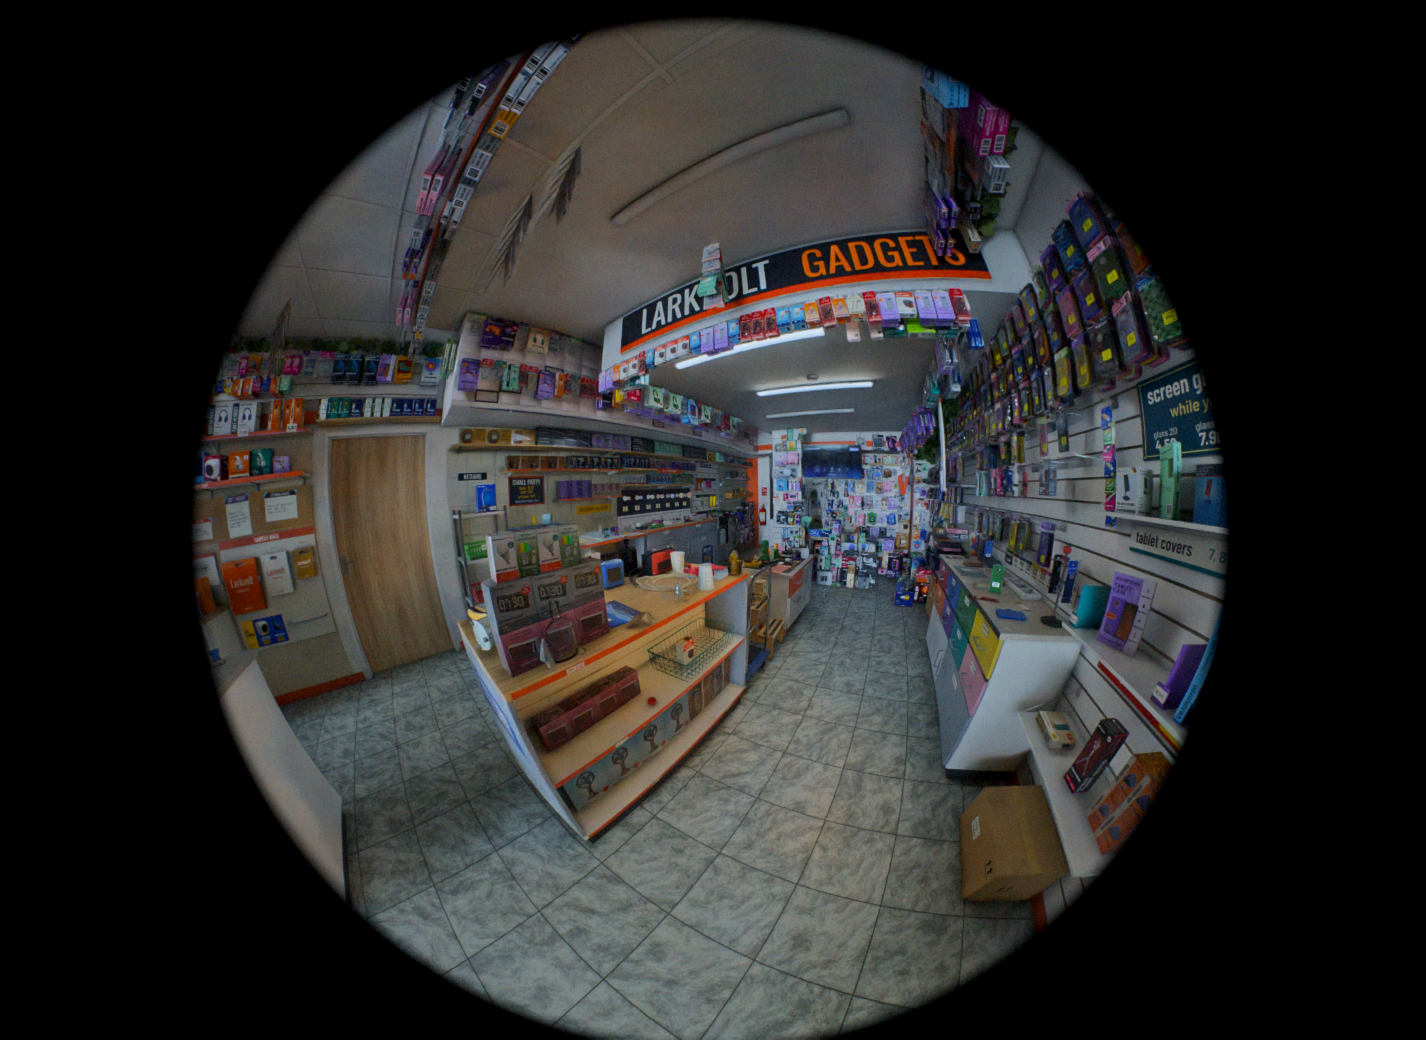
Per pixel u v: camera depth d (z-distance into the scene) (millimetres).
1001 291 608
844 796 895
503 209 585
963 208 405
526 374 1763
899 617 2704
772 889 504
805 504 7418
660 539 3614
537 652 653
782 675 1987
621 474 3686
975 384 1375
